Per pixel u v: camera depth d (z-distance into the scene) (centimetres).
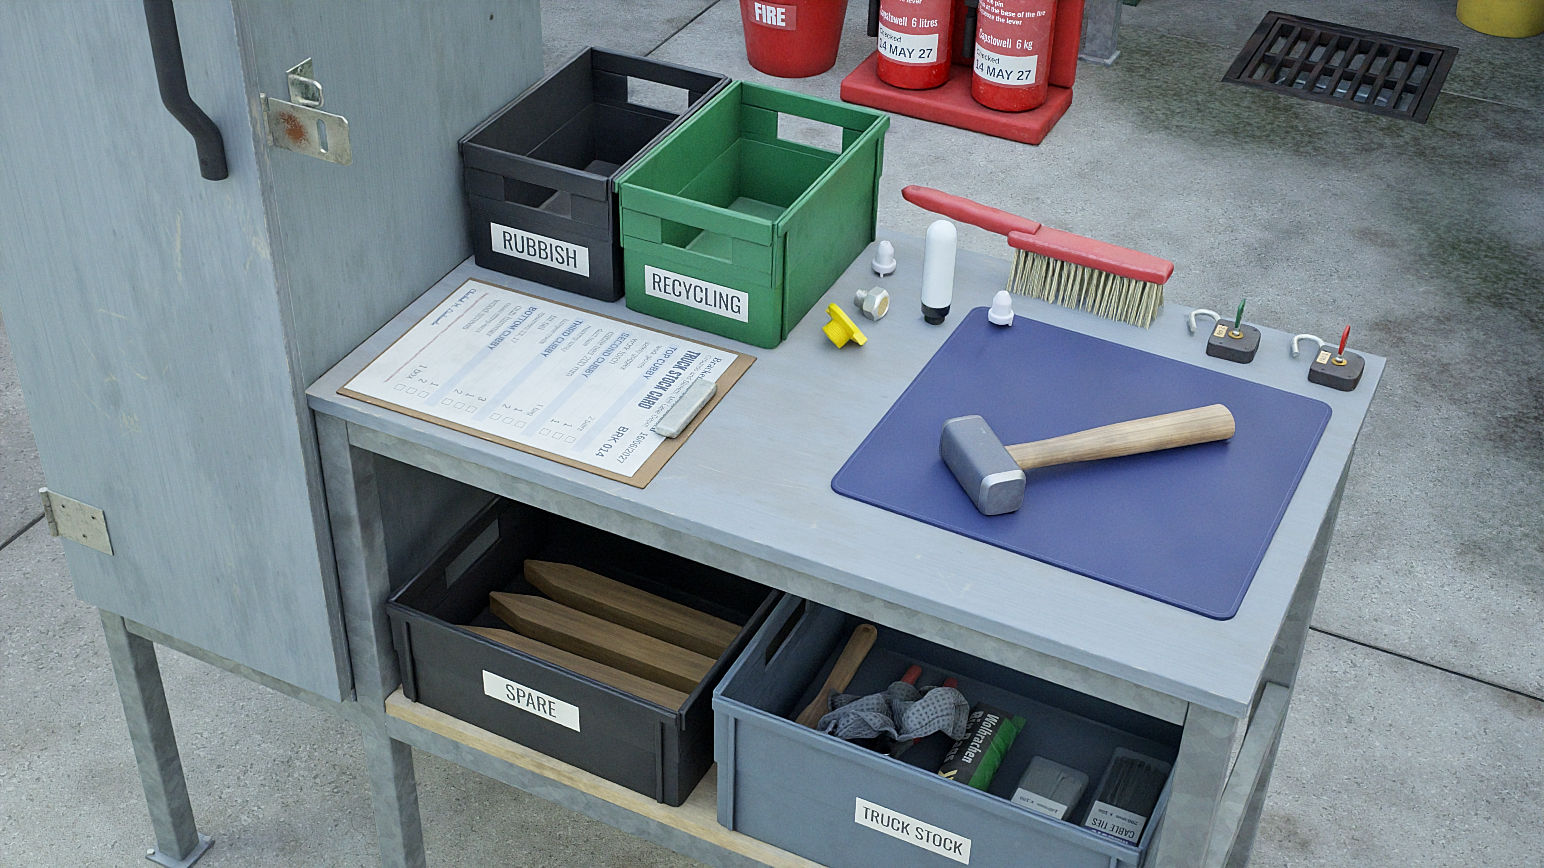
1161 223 363.6
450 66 177.2
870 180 187.2
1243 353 175.3
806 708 185.5
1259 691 200.0
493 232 183.9
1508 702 256.9
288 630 186.4
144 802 237.3
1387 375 321.9
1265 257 353.7
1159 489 159.4
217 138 152.1
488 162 178.9
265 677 198.7
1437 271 350.7
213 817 235.5
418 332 177.0
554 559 208.9
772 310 173.7
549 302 181.7
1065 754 186.0
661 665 191.7
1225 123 399.4
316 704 197.0
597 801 183.6
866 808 167.0
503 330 177.5
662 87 408.4
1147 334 179.8
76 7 152.9
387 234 175.4
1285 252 355.4
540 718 182.2
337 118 149.2
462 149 180.0
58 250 170.9
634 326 178.5
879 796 165.4
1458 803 241.5
